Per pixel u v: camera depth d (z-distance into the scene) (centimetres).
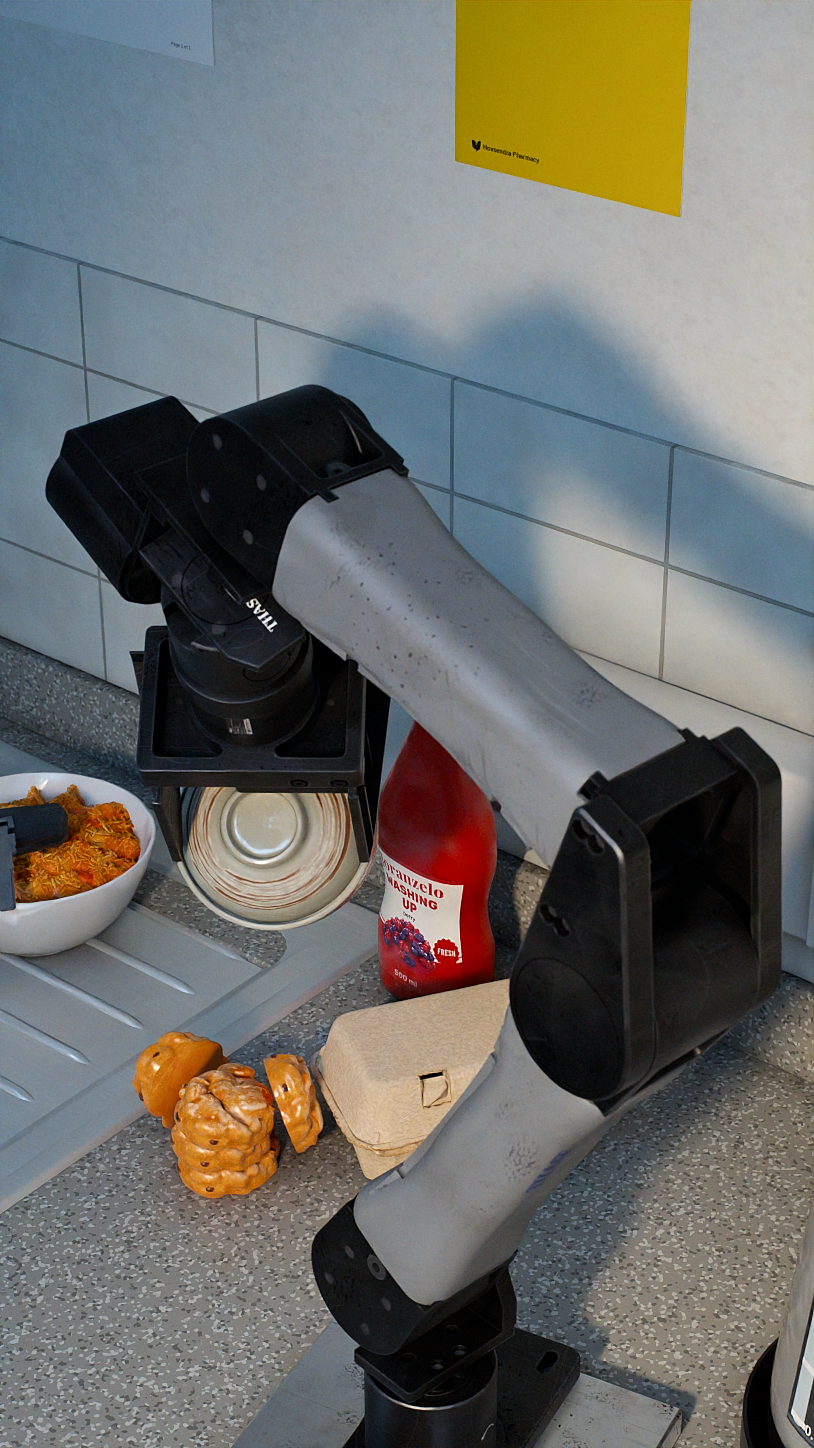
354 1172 145.6
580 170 139.3
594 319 142.7
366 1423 122.0
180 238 160.8
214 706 113.8
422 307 150.4
